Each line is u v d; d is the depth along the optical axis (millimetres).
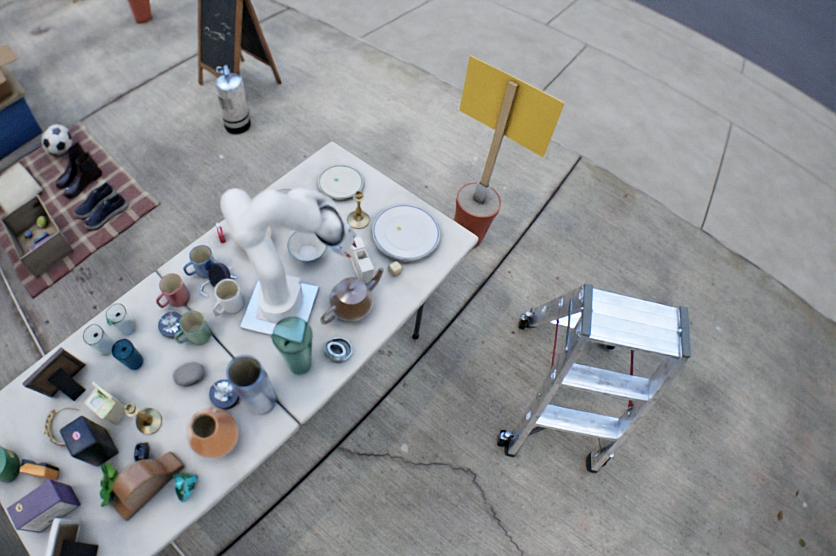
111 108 3370
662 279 2344
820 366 1851
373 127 3181
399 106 3329
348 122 3216
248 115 3126
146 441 1195
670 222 2612
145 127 3212
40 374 1127
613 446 1561
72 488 1075
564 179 2868
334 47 3848
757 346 2002
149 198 2761
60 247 2403
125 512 1020
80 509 1036
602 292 1499
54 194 2787
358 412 1951
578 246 2519
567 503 1621
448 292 2352
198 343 1400
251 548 1544
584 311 1435
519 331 2192
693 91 3560
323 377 1349
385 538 1580
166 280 1487
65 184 2812
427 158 2986
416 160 2974
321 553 1539
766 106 3476
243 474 1151
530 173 2897
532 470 1737
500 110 1943
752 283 2274
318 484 1736
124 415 1241
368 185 1856
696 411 1820
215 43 3180
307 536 1586
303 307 1493
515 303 2297
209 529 1588
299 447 1843
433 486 1721
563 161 2968
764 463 1574
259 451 1195
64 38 4156
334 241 1316
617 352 2079
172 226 2634
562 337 2157
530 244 2538
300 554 1535
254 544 1556
